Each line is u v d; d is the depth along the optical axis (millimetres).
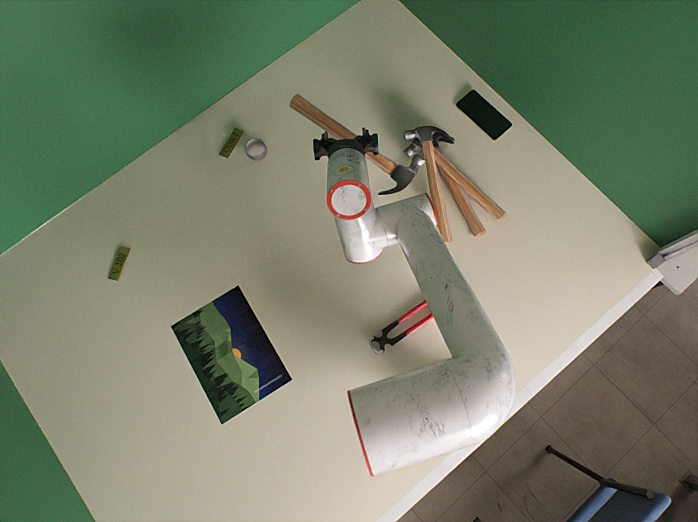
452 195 1357
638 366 2099
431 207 918
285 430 1224
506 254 1322
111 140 1322
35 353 1301
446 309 744
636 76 1020
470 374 633
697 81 918
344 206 862
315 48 1521
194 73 1333
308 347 1276
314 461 1202
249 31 1348
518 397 1225
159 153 1445
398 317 1288
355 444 1209
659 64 959
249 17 1308
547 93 1276
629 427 2036
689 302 2163
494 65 1378
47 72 1048
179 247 1364
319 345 1277
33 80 1041
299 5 1398
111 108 1238
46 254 1375
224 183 1411
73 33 1019
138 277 1346
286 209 1382
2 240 1339
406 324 1282
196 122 1468
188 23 1193
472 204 1364
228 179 1414
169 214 1392
